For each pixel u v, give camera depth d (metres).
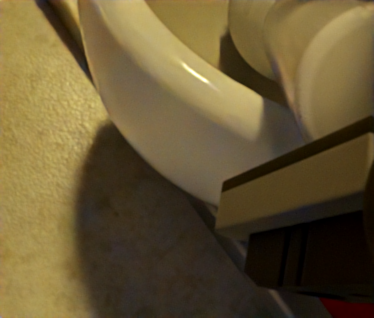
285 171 0.061
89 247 0.171
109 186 0.178
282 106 0.094
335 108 0.064
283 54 0.077
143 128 0.108
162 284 0.170
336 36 0.062
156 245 0.174
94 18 0.102
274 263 0.067
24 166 0.177
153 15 0.098
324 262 0.057
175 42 0.095
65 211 0.174
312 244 0.060
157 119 0.102
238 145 0.094
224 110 0.092
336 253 0.055
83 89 0.187
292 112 0.069
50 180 0.176
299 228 0.064
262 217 0.064
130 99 0.105
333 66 0.063
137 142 0.117
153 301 0.168
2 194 0.173
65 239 0.171
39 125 0.182
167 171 0.117
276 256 0.067
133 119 0.109
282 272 0.065
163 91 0.095
